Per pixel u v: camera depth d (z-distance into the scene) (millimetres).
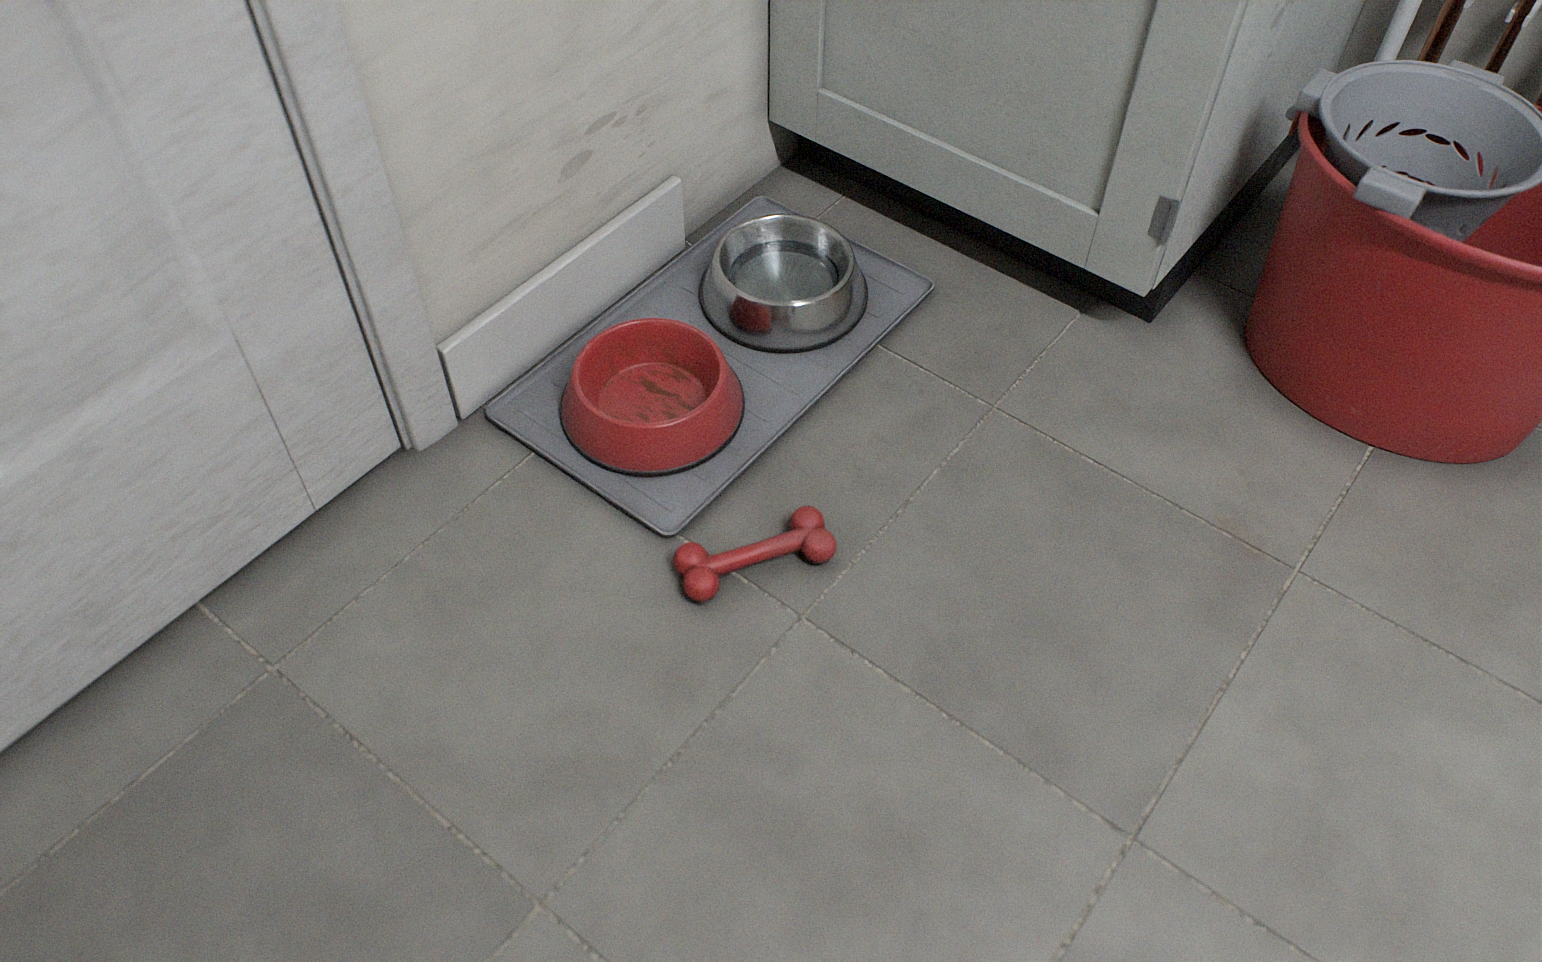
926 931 909
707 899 923
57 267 826
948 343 1316
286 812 964
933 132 1301
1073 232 1253
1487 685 1049
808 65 1346
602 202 1267
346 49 904
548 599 1097
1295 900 926
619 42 1166
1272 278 1233
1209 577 1120
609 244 1289
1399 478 1199
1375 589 1113
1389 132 1190
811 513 1123
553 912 915
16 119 757
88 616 991
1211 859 946
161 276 902
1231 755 1004
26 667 966
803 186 1493
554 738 1008
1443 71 1154
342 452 1138
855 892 927
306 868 935
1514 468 1208
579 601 1096
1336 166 1109
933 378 1282
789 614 1089
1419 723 1025
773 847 950
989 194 1294
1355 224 1089
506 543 1137
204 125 858
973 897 926
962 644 1071
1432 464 1211
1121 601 1102
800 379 1273
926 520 1160
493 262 1175
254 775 984
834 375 1277
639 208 1304
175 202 870
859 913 917
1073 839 956
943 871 938
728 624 1082
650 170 1307
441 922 910
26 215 792
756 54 1360
